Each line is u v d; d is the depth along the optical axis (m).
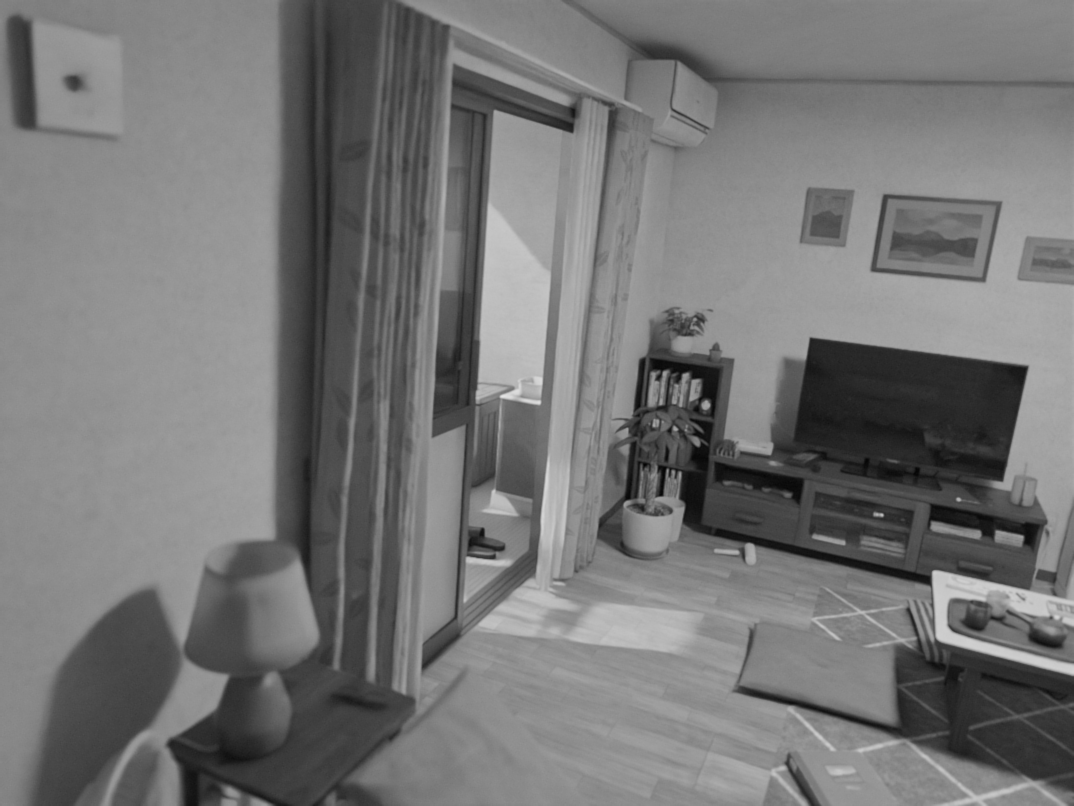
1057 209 3.910
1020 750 2.783
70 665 1.524
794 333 4.512
